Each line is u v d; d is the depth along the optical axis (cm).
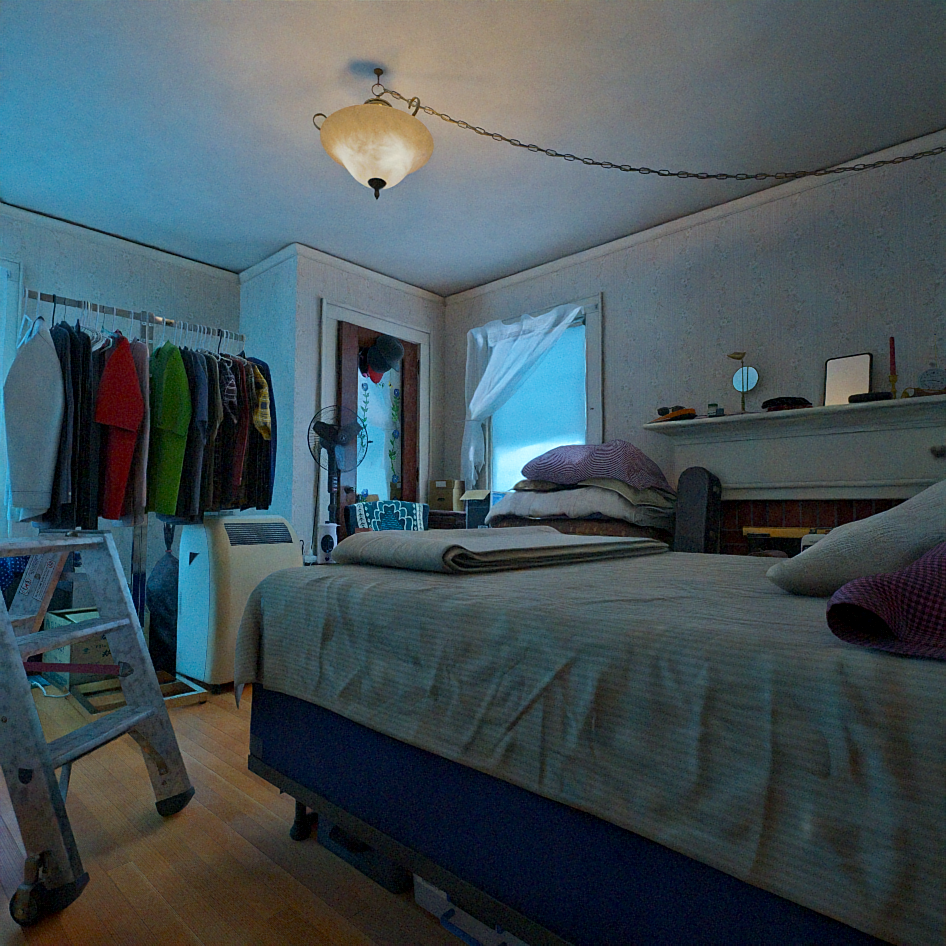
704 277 319.3
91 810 164.6
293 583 144.9
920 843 59.8
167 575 307.8
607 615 91.8
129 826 156.4
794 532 279.2
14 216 318.6
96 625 154.7
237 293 409.8
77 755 134.6
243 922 120.4
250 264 395.1
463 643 103.9
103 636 307.0
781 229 294.0
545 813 91.7
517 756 94.5
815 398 280.7
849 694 65.1
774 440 282.9
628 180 292.4
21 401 215.8
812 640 74.2
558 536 236.3
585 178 290.7
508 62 215.4
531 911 92.5
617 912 82.7
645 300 342.1
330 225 340.1
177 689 268.5
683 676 77.5
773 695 70.0
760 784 70.3
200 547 274.7
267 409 271.3
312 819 156.8
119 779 183.4
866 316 268.2
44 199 312.6
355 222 336.4
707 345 316.6
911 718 61.3
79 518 236.3
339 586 133.0
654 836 78.8
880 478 253.8
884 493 252.6
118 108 241.1
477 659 101.5
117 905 125.4
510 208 320.1
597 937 84.7
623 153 270.2
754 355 300.2
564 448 341.7
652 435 335.7
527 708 93.5
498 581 133.7
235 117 246.3
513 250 372.1
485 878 99.0
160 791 162.2
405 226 341.0
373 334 398.3
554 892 89.7
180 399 253.8
